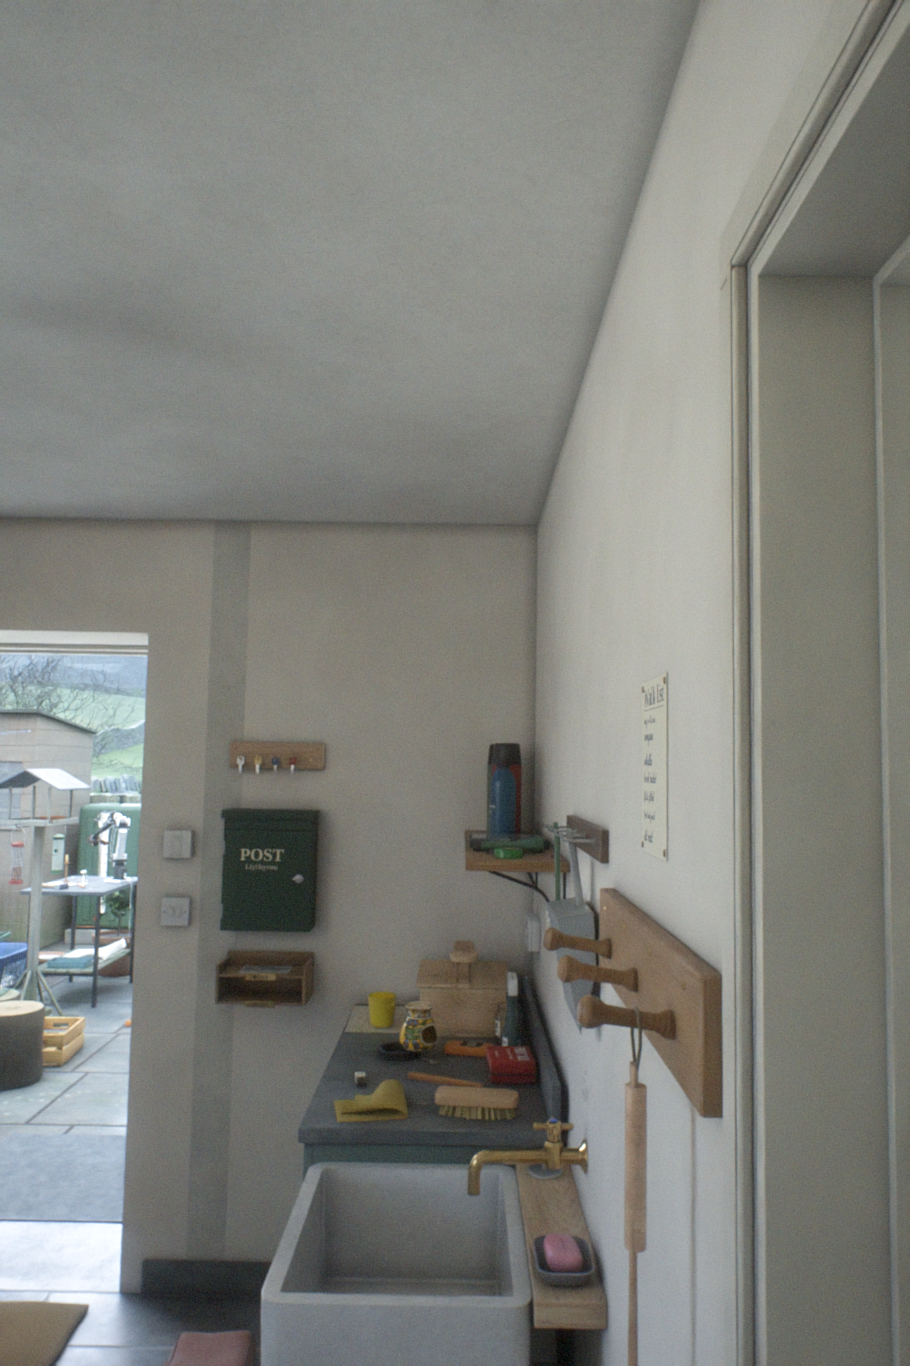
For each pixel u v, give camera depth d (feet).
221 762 10.219
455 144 4.055
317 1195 6.108
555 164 4.178
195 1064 9.964
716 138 3.026
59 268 5.135
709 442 3.047
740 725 2.552
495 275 5.128
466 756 10.222
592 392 5.962
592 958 5.169
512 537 10.416
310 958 9.966
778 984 2.422
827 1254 2.368
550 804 8.306
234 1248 9.813
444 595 10.364
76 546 10.412
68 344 6.071
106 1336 9.034
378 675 10.294
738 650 2.569
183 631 10.335
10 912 26.488
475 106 3.820
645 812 3.969
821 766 2.467
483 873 10.121
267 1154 9.889
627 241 4.722
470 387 6.643
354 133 3.996
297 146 4.087
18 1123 14.300
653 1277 3.679
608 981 3.730
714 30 3.076
